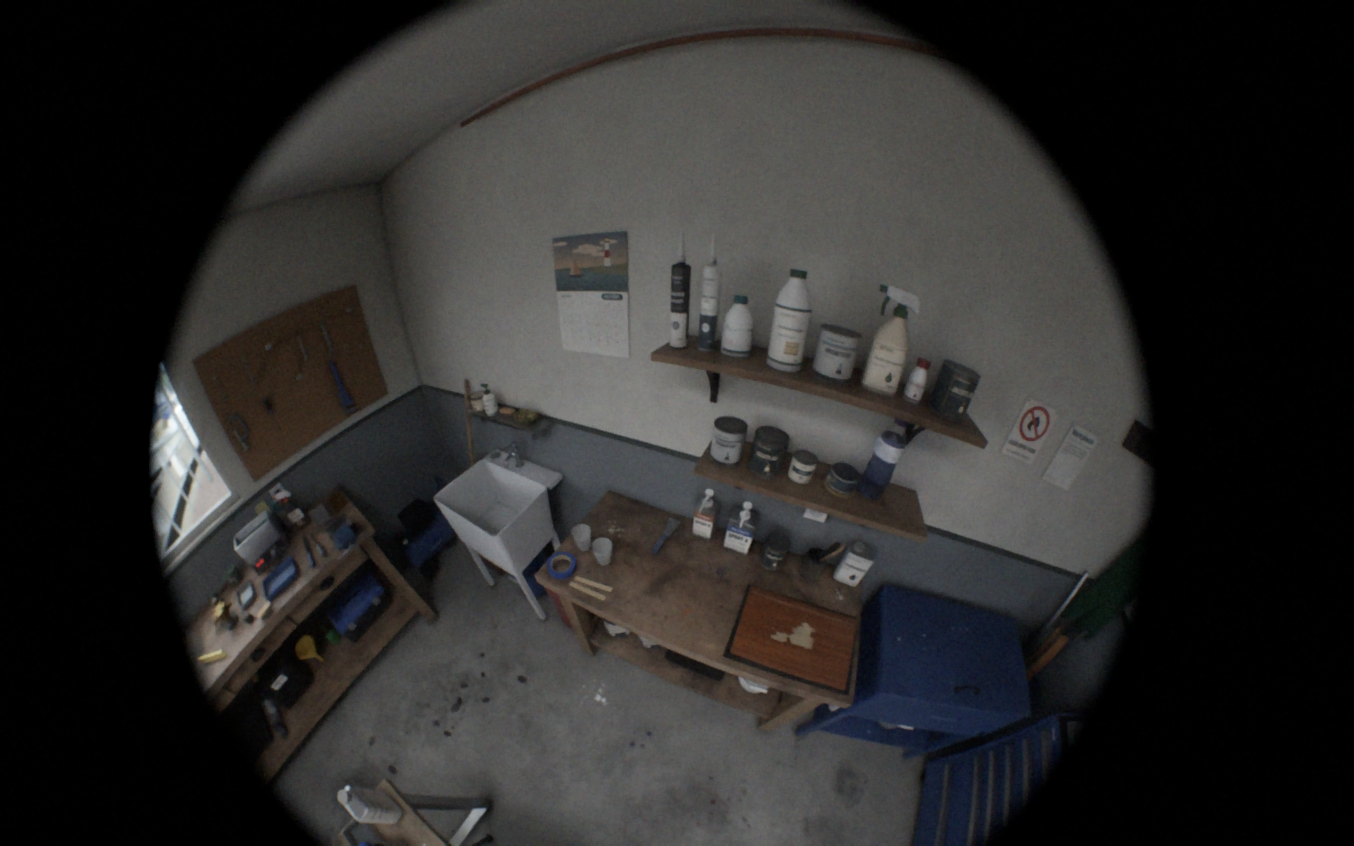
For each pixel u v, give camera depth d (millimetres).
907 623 901
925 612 920
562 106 628
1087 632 492
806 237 644
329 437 1343
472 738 1204
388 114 492
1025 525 672
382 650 1492
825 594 1066
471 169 860
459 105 619
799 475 869
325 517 1196
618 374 1145
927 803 699
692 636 970
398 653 1504
